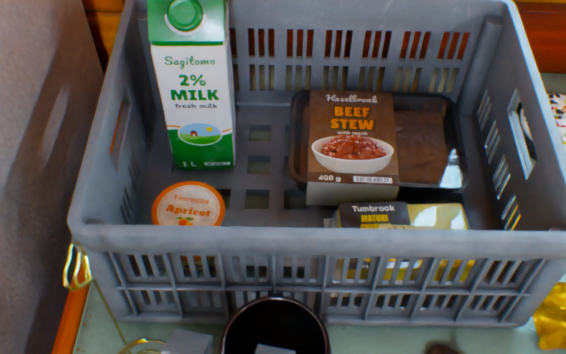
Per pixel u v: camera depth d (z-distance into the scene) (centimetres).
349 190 65.1
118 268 50.7
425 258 50.1
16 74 57.0
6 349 57.4
